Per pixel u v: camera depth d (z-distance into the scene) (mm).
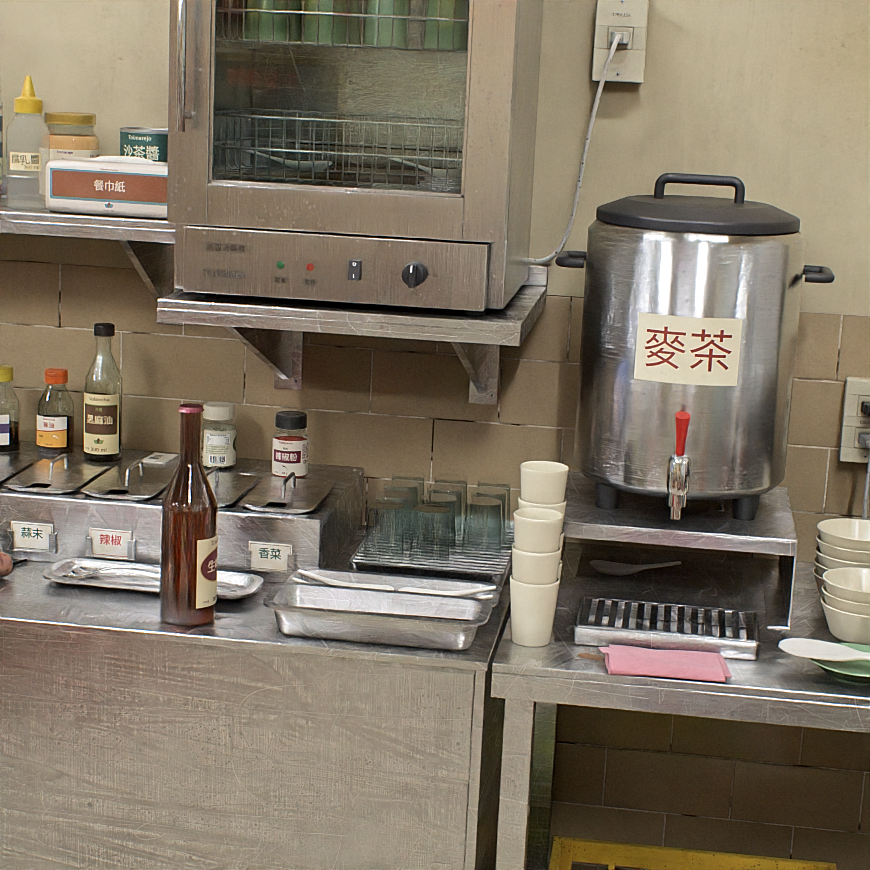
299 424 2678
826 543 2453
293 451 2679
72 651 2324
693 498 2402
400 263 2323
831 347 2669
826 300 2656
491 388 2753
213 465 2728
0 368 2744
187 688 2312
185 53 2264
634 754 2845
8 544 2543
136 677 2319
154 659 2310
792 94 2602
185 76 2271
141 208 2511
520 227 2501
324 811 2319
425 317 2331
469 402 2763
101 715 2337
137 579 2486
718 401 2366
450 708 2265
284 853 2340
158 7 2711
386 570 2490
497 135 2268
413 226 2307
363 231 2318
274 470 2696
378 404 2787
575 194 2614
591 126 2544
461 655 2238
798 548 2739
